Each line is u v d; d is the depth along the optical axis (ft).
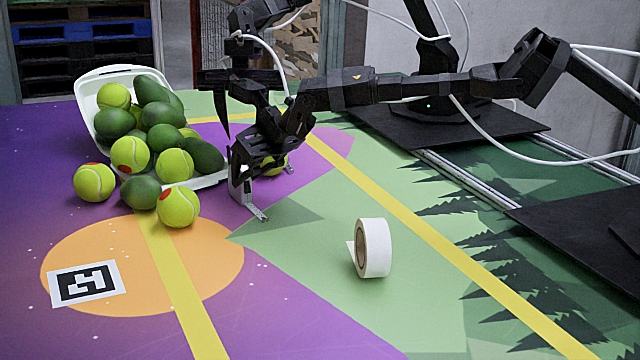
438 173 4.042
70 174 3.811
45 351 2.370
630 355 2.480
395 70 6.993
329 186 3.799
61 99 13.829
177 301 2.686
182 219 3.162
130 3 13.959
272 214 3.442
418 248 3.170
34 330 2.478
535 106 2.838
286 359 2.381
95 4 13.644
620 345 2.534
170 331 2.504
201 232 3.232
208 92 5.446
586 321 2.671
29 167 3.881
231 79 3.370
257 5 3.638
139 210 3.423
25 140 4.280
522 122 4.764
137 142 3.615
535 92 2.806
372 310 2.683
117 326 2.520
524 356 2.450
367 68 3.141
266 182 3.816
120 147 3.577
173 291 2.751
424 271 2.978
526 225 3.255
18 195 3.531
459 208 3.597
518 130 4.595
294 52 8.819
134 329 2.507
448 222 3.437
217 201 3.559
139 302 2.670
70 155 4.076
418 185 3.862
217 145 4.333
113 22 13.976
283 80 3.236
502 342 2.522
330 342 2.481
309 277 2.894
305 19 8.367
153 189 3.325
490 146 4.520
